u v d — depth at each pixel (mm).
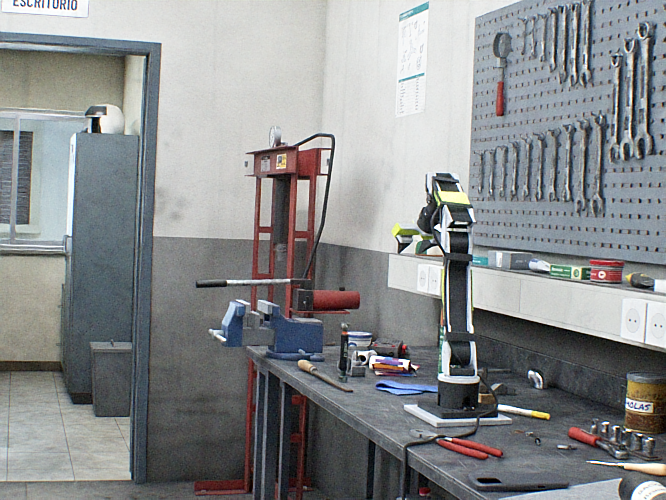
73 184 6299
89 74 7480
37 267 7433
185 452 4683
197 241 4653
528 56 2820
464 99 3275
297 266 4809
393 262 3372
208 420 4710
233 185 4693
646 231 2255
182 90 4595
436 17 3512
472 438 1990
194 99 4615
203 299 4675
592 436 1941
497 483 1603
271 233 4551
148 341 4597
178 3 4568
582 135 2509
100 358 5967
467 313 2257
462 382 2151
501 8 2987
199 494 4473
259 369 3645
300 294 3826
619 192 2367
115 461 4983
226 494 4511
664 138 2196
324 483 4590
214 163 4659
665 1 2192
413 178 3682
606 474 1723
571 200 2580
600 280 2210
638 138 2265
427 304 3521
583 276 2302
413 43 3713
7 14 4332
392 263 3380
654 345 1894
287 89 4750
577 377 2531
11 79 7302
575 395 2520
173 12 4563
